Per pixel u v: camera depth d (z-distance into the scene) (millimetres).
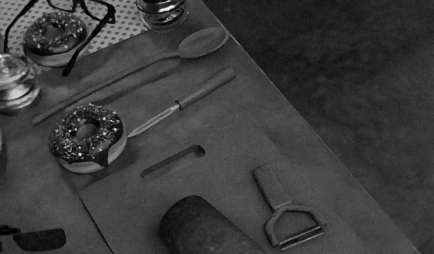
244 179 978
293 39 2462
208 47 1174
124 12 1261
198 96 1091
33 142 1084
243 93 1102
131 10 1262
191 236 846
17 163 1060
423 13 2474
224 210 948
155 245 925
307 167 995
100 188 996
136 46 1201
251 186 969
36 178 1037
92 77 1163
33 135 1094
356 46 2404
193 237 844
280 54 2420
